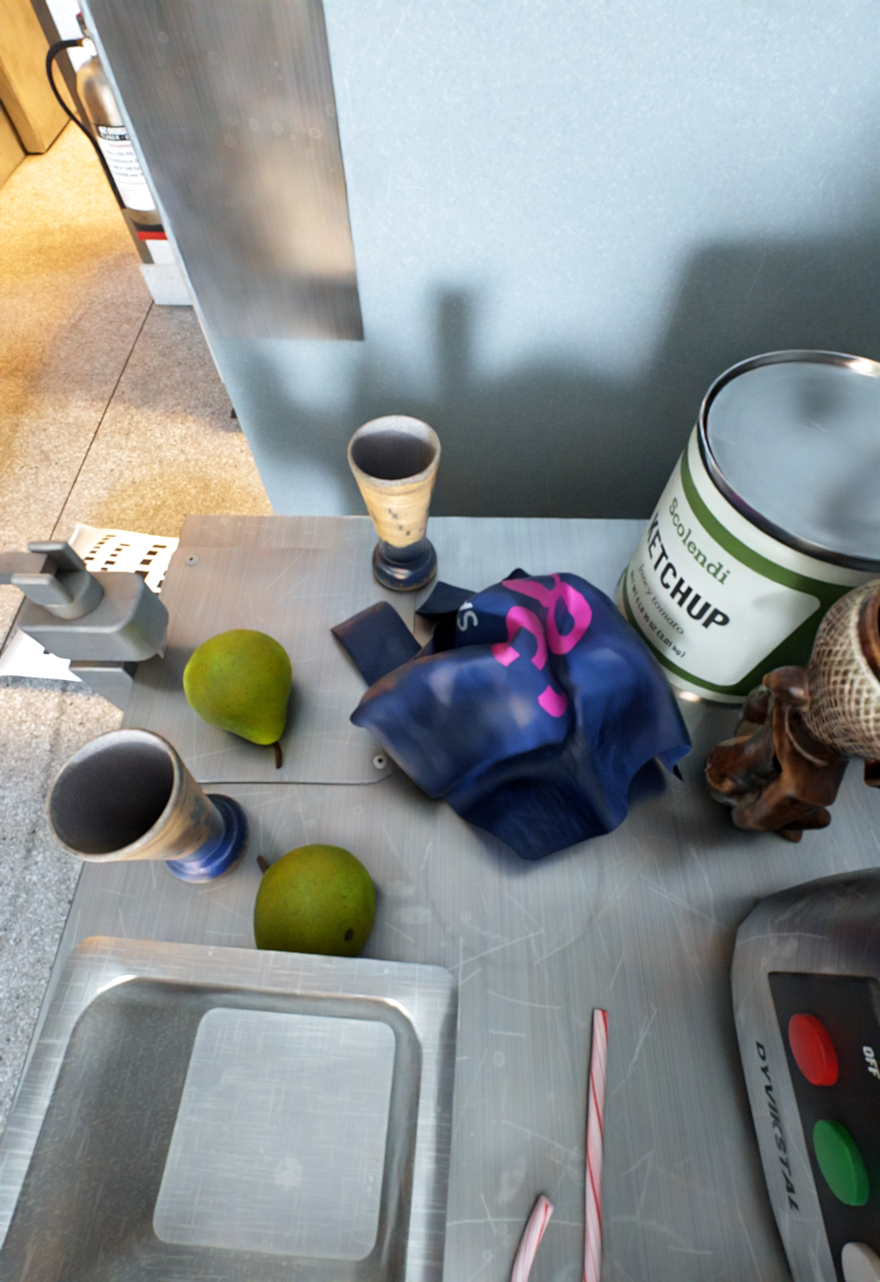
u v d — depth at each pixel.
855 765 0.398
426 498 0.382
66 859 1.219
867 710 0.220
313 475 0.725
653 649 0.407
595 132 0.420
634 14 0.367
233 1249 0.274
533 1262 0.276
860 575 0.273
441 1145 0.218
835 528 0.275
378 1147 0.293
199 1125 0.297
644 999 0.329
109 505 1.696
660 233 0.477
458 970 0.335
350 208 0.464
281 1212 0.281
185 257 0.498
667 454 0.687
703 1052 0.317
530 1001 0.328
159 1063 0.288
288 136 0.423
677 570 0.348
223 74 0.393
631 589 0.416
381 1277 0.254
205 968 0.245
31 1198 0.214
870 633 0.218
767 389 0.324
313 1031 0.317
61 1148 0.227
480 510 0.777
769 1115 0.271
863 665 0.220
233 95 0.403
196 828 0.299
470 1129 0.300
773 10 0.364
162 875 0.358
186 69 0.392
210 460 1.790
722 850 0.369
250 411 0.640
